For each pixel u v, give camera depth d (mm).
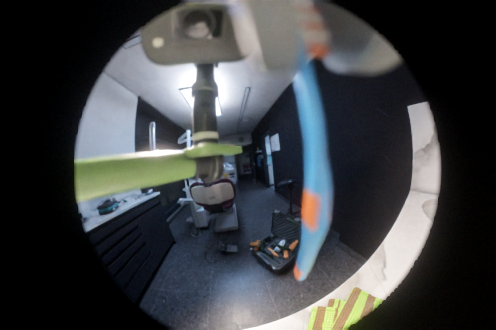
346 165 1040
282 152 2706
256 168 5972
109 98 546
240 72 1376
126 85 735
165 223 1214
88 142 383
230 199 1526
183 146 3372
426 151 222
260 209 2578
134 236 604
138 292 319
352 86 649
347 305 73
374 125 576
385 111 451
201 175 92
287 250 990
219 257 1137
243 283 761
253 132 5546
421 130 232
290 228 1191
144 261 601
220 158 98
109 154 686
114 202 525
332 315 69
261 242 1199
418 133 255
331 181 1302
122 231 487
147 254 670
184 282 679
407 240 123
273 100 2497
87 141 369
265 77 1568
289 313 414
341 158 1102
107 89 473
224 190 1394
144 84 924
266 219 2086
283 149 2628
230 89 1828
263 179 4843
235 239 1531
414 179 311
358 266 619
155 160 57
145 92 1089
